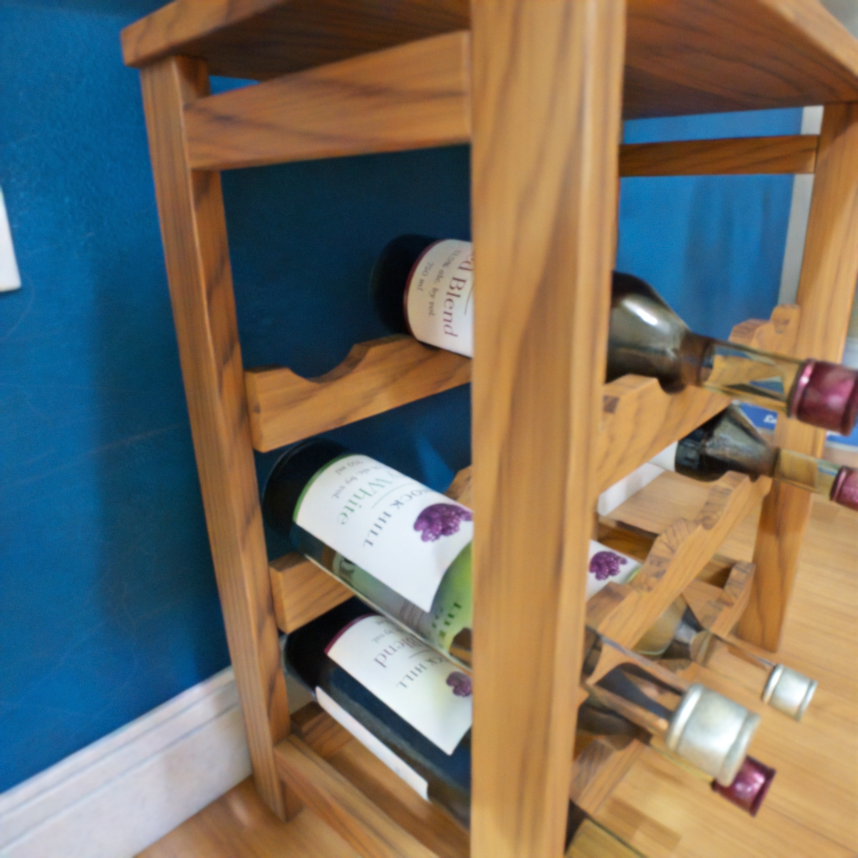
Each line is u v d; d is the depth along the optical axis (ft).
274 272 1.404
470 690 1.274
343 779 1.300
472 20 0.567
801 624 2.123
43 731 1.227
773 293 4.399
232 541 1.224
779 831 1.412
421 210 1.695
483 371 0.673
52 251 1.065
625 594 1.158
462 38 0.579
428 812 1.504
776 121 3.712
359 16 0.776
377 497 1.173
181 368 1.291
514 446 0.671
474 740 0.861
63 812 1.248
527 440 0.657
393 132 0.668
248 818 1.493
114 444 1.221
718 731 0.811
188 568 1.404
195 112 0.918
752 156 1.658
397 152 1.588
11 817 1.175
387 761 1.270
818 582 2.351
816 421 0.938
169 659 1.415
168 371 1.271
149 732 1.382
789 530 1.858
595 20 0.497
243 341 1.385
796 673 1.444
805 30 0.863
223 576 1.303
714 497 1.556
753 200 3.675
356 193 1.522
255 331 1.401
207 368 1.102
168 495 1.330
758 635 2.011
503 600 0.746
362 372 1.299
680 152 1.783
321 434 1.609
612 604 1.131
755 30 0.850
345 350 1.607
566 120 0.533
